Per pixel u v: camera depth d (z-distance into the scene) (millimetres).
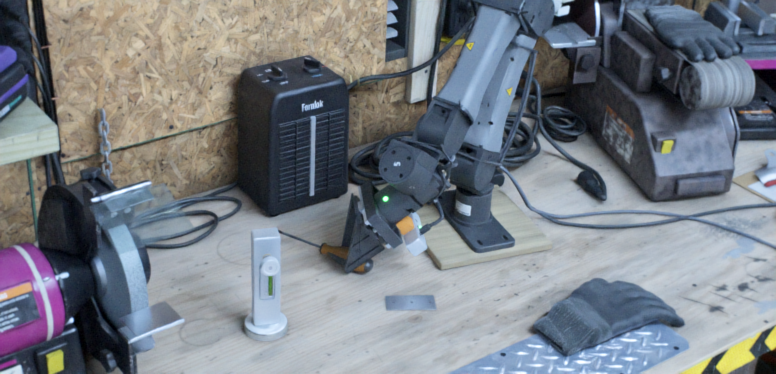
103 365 1498
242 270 1847
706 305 1821
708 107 2012
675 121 2097
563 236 1980
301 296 1793
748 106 2371
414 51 2188
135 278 1497
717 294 1848
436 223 1826
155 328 1479
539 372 1655
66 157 1849
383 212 1792
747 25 2363
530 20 1818
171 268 1843
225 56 1947
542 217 2031
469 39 1807
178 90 1921
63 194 1528
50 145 1537
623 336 1738
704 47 2031
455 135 1791
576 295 1772
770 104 2393
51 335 1495
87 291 1530
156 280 1812
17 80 1555
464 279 1853
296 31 2013
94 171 1530
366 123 2219
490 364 1666
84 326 1575
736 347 1750
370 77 2115
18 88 1561
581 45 2209
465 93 1778
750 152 2282
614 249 1951
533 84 2458
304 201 2004
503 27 1791
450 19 2191
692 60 2021
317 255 1894
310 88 1907
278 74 1914
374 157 2127
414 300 1793
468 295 1815
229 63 1958
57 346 1503
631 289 1793
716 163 2087
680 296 1839
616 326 1716
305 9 2005
